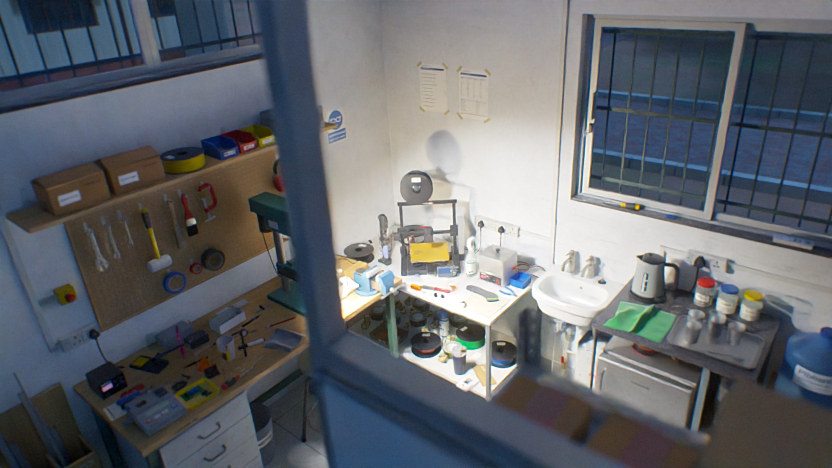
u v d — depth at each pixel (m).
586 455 0.801
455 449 0.887
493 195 3.632
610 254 3.257
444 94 3.587
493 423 0.863
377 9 3.651
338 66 3.511
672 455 1.075
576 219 3.315
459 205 3.842
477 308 3.241
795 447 0.856
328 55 3.430
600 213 3.204
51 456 2.635
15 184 2.328
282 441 3.433
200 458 2.584
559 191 3.319
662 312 2.863
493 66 3.296
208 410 2.509
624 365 2.834
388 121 3.976
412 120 3.834
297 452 3.351
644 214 3.043
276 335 2.949
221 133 2.989
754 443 0.866
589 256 3.292
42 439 2.590
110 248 2.673
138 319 2.881
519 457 0.819
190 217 2.903
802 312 2.721
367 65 3.698
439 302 3.324
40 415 2.588
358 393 1.010
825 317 2.665
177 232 2.873
